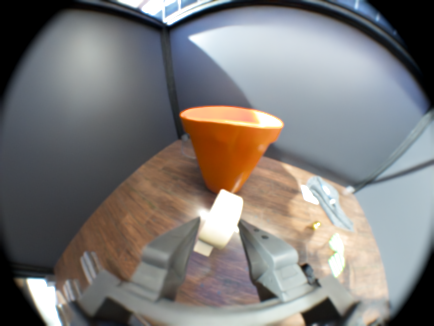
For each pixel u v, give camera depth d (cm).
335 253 13.2
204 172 25.8
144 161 45.3
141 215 25.5
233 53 21.4
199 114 25.5
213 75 31.1
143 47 15.1
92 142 17.9
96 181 22.2
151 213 26.6
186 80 36.0
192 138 18.0
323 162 35.4
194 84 36.9
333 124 22.1
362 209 20.1
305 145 36.1
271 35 11.5
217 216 8.9
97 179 22.5
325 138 28.0
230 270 16.6
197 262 17.9
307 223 23.6
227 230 8.3
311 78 16.5
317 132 28.8
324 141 29.1
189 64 29.0
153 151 49.4
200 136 13.9
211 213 9.0
